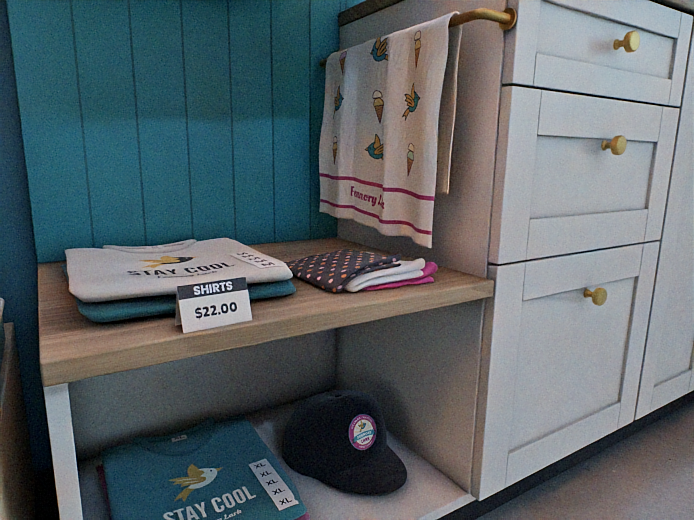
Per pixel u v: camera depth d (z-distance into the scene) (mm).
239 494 674
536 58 635
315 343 1043
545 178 701
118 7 733
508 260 678
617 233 820
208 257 646
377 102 768
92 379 813
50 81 704
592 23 695
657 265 921
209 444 796
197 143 831
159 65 778
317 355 1051
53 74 705
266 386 997
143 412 869
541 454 817
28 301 763
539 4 620
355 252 704
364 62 782
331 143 883
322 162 913
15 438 579
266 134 895
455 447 773
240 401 970
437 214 756
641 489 936
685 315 1039
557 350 798
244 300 491
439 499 745
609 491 929
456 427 767
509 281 688
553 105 671
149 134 788
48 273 676
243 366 960
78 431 816
